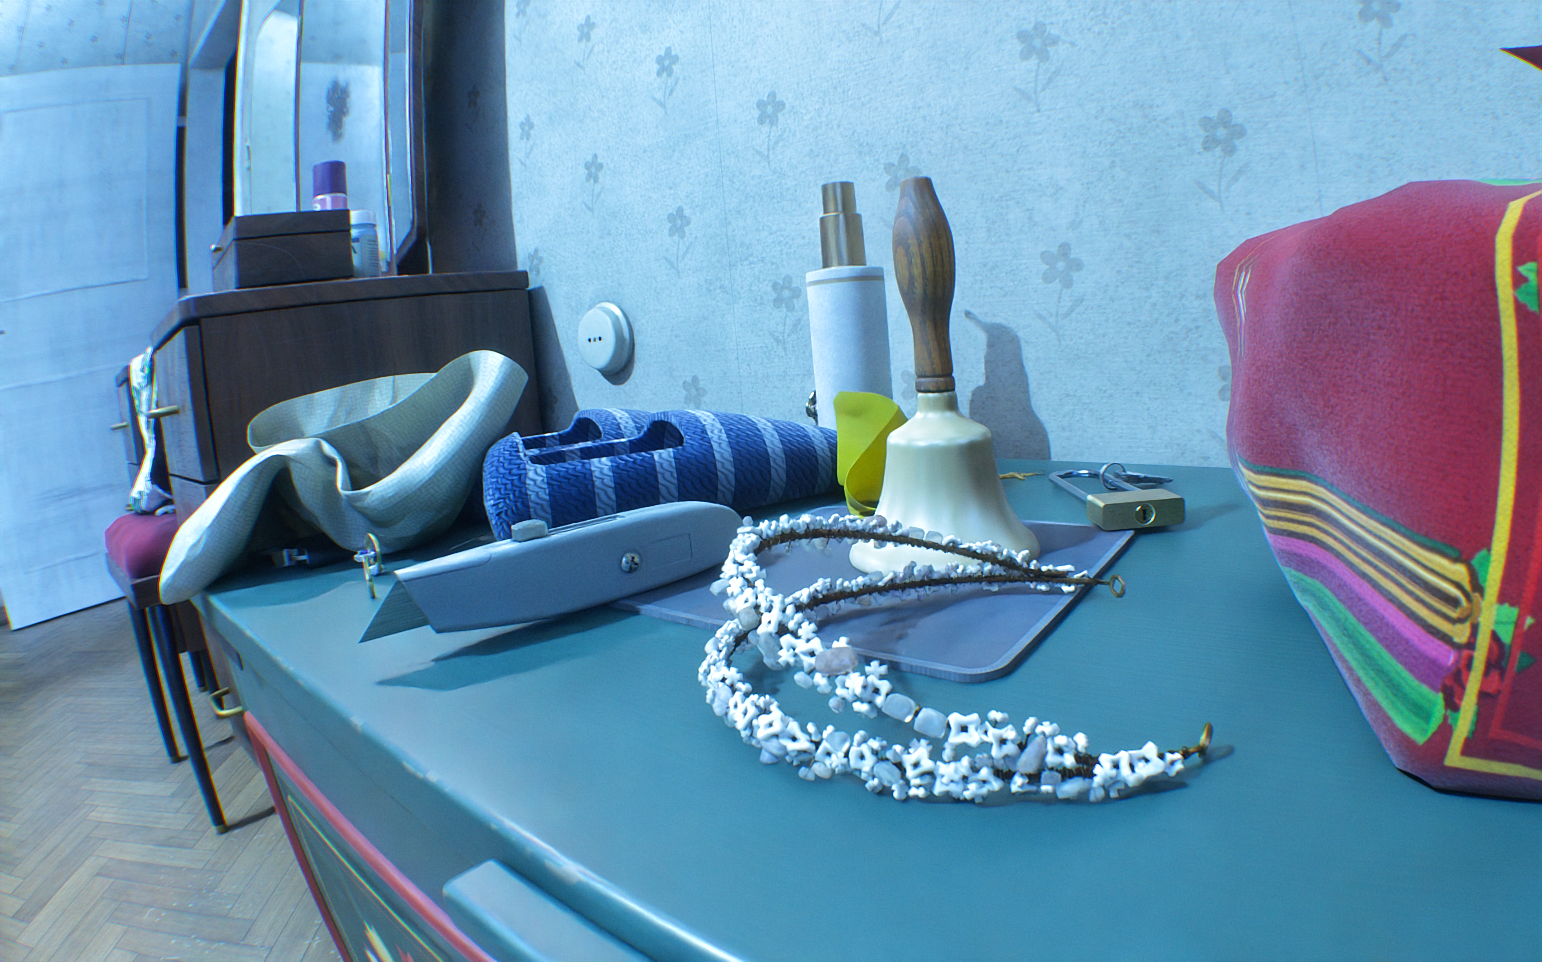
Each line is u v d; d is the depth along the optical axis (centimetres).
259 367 67.1
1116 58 49.6
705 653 25.9
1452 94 35.5
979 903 12.8
